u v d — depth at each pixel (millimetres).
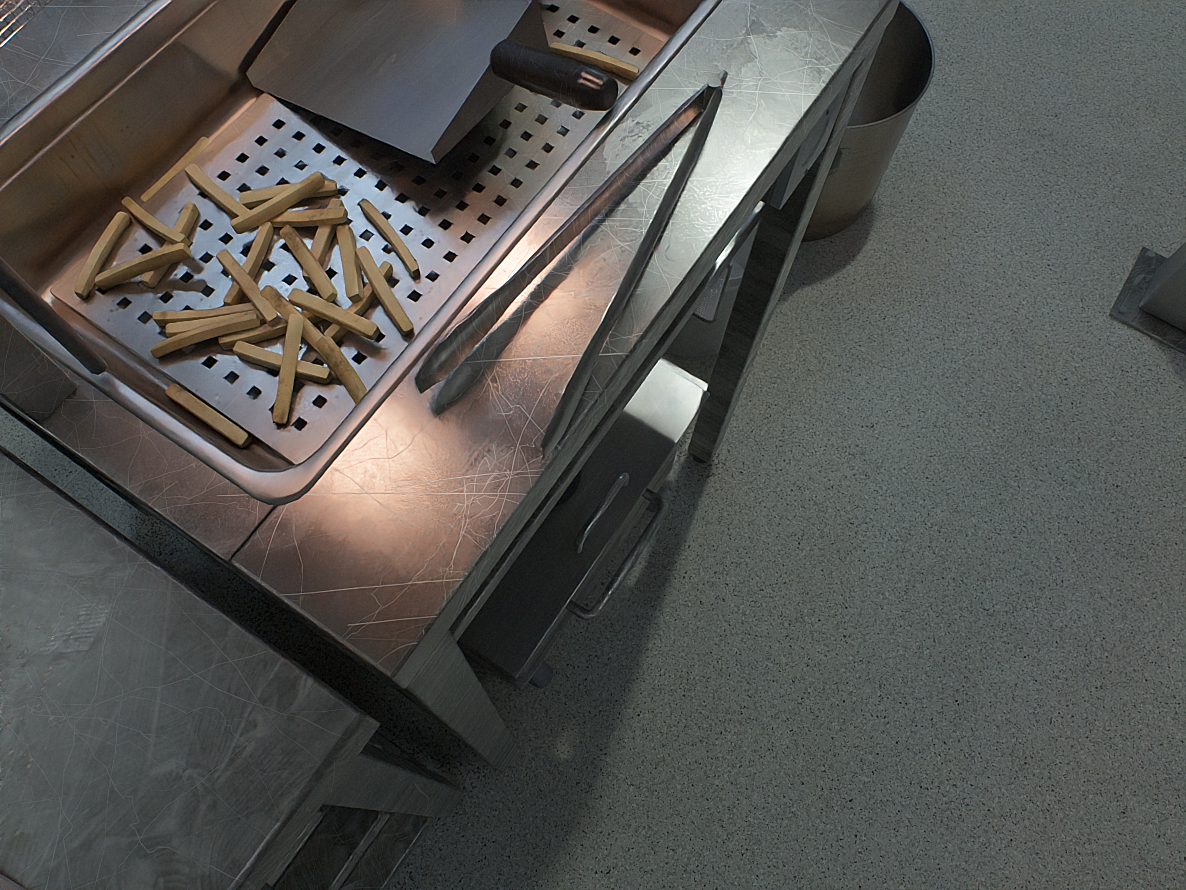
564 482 773
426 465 501
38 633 462
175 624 465
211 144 687
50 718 446
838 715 1326
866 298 1605
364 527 487
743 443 1492
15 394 479
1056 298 1613
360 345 622
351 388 598
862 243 1651
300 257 633
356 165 682
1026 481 1475
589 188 577
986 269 1634
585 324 538
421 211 684
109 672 455
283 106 702
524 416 514
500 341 533
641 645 1360
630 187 578
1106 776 1300
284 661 459
